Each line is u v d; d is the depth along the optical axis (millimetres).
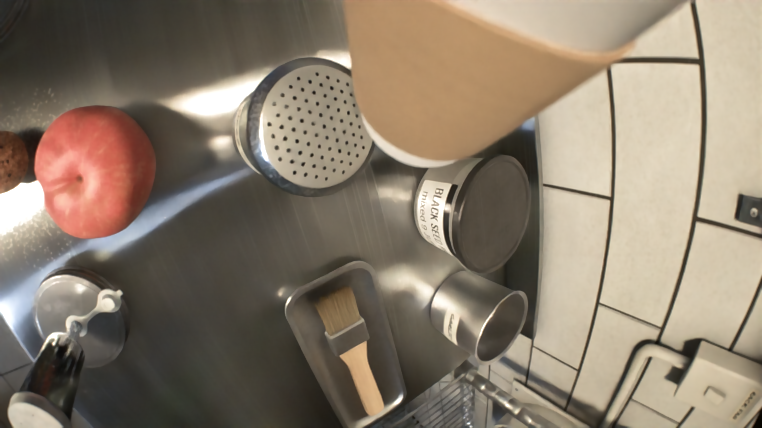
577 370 389
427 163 97
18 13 118
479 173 267
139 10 177
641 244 259
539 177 348
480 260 295
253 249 261
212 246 243
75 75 164
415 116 66
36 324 159
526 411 362
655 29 171
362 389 334
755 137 113
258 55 231
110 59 176
